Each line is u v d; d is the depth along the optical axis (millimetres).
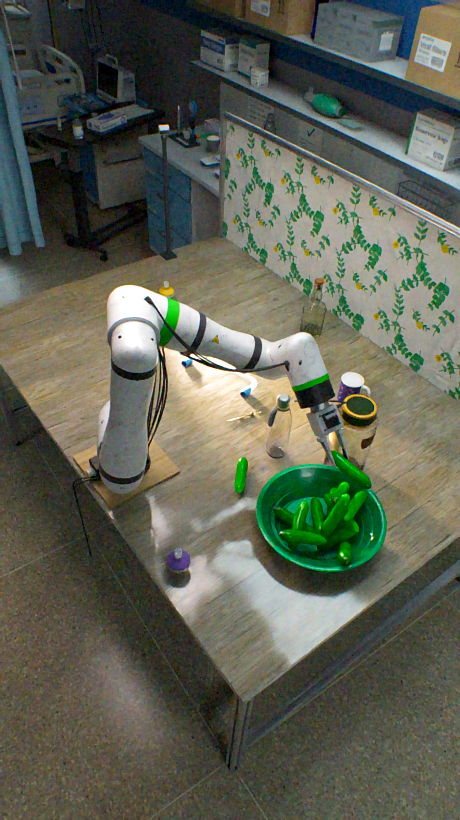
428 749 2030
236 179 2667
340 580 1616
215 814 1862
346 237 2263
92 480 1788
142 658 2212
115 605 2357
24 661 2178
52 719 2039
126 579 2440
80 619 2308
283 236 2567
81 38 4966
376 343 2374
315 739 2039
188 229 3521
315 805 1893
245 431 1998
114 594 2390
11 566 2455
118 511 1740
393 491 1846
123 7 4220
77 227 4110
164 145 2402
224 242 2907
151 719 2060
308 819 1865
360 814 1881
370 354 2333
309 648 1476
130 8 4148
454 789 1945
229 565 1631
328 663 2235
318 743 2030
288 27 2683
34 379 2130
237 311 2497
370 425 1702
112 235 4305
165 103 4265
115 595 2387
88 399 2070
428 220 1908
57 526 2606
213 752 1994
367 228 2158
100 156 4415
